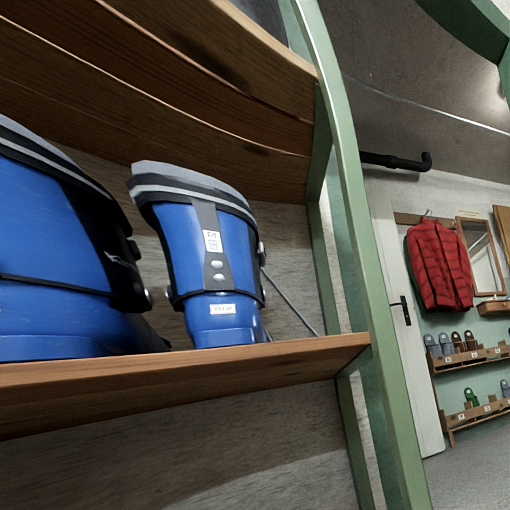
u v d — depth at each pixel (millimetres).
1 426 436
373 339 442
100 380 324
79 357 334
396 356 441
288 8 915
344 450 704
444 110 2224
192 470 569
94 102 566
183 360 337
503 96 2223
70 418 472
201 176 448
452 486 1301
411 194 2628
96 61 527
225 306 390
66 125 601
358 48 1773
